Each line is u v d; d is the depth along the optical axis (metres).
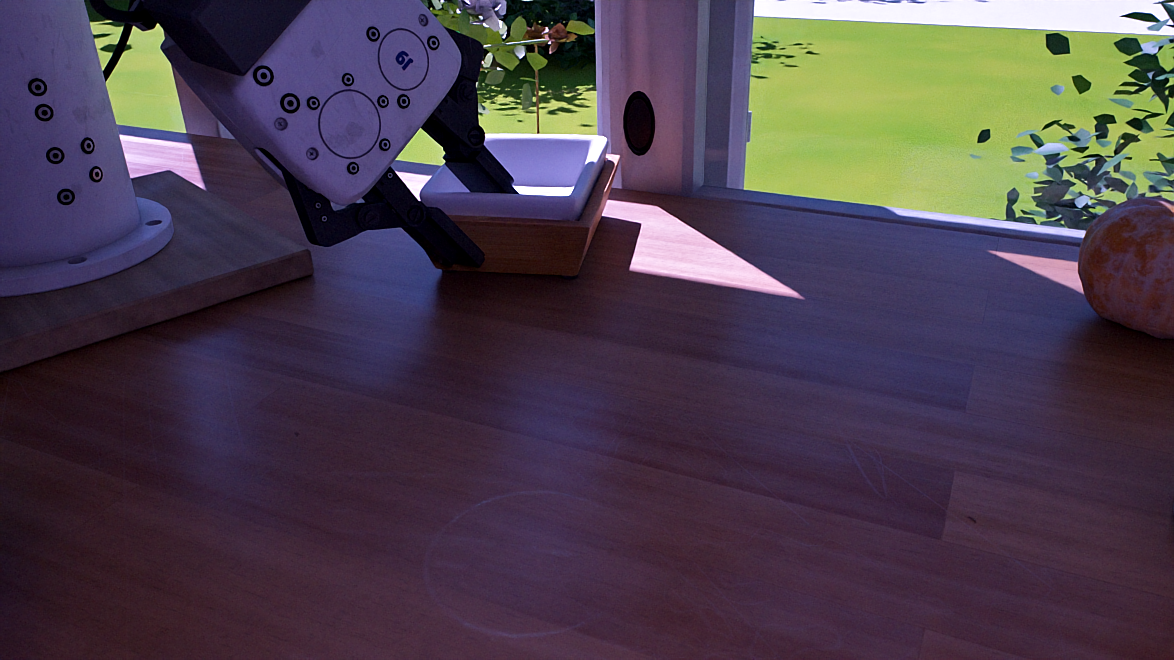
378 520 0.318
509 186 0.472
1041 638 0.264
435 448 0.356
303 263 0.499
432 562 0.298
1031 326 0.433
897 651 0.261
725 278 0.490
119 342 0.441
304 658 0.264
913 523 0.310
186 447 0.360
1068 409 0.370
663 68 0.584
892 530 0.307
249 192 0.635
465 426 0.369
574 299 0.471
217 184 0.652
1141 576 0.285
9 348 0.414
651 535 0.308
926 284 0.477
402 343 0.433
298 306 0.472
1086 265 0.421
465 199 0.472
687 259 0.513
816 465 0.340
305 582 0.292
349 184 0.411
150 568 0.299
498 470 0.342
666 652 0.263
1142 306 0.402
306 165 0.398
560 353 0.421
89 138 0.464
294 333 0.445
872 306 0.456
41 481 0.343
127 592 0.290
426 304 0.470
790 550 0.299
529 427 0.367
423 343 0.433
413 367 0.412
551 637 0.269
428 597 0.284
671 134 0.601
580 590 0.286
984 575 0.287
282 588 0.289
